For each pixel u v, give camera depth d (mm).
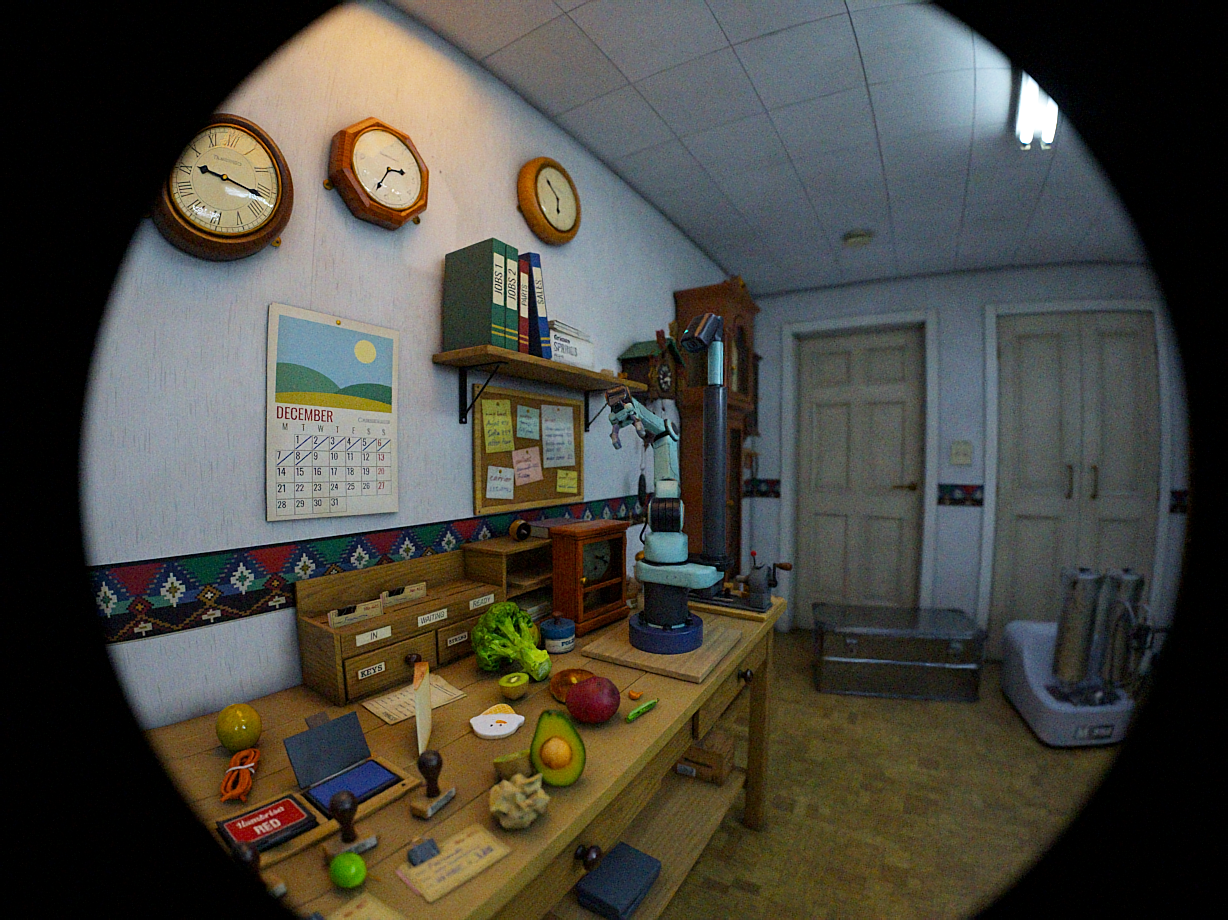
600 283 1706
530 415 1401
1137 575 1628
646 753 707
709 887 1214
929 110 1302
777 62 1174
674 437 1269
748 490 3233
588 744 717
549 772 613
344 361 936
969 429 2613
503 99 1265
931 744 1840
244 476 787
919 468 2846
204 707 713
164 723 647
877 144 1512
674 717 797
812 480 3171
